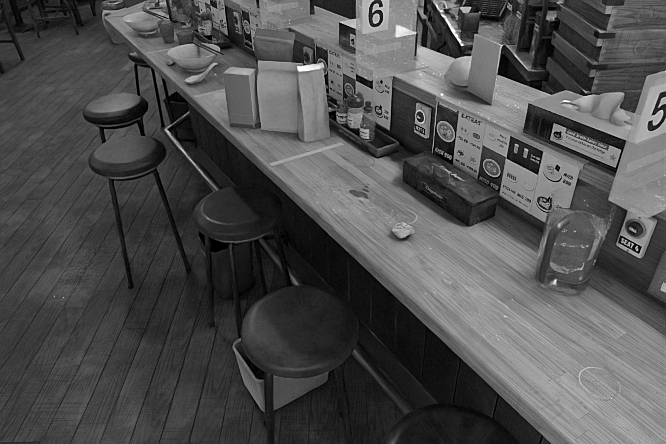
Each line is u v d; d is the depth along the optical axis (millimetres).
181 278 2499
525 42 2300
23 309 2349
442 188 1277
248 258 2324
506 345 941
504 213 1280
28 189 3204
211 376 2026
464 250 1166
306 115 1576
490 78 1293
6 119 4078
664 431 797
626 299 1030
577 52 1773
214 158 3120
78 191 3173
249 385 1902
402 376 1912
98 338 2198
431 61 1595
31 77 4854
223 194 1932
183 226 2850
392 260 1143
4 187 3245
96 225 2875
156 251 2676
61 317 2303
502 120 1239
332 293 1492
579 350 928
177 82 2070
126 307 2346
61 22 6466
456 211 1258
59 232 2828
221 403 1925
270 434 1473
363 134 1576
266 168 1508
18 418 1891
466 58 1384
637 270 1038
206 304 2351
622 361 906
